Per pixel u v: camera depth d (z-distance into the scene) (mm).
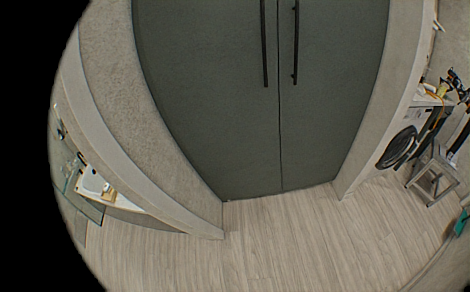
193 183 614
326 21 327
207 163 625
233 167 685
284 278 571
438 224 599
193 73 350
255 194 938
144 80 304
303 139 656
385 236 709
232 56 353
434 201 707
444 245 377
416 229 664
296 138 641
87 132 82
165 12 189
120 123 206
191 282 438
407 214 798
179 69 325
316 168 866
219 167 663
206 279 492
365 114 632
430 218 684
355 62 440
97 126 115
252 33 321
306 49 385
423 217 722
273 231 833
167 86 344
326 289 487
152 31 208
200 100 416
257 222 881
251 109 491
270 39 344
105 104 143
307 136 649
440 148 757
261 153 658
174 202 398
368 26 342
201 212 608
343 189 932
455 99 746
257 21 300
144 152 306
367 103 590
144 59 263
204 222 581
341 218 887
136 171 245
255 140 595
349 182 848
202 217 599
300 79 453
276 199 1032
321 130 643
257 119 526
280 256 693
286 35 344
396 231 714
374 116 570
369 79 501
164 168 405
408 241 611
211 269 562
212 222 695
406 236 651
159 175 365
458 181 480
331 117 601
